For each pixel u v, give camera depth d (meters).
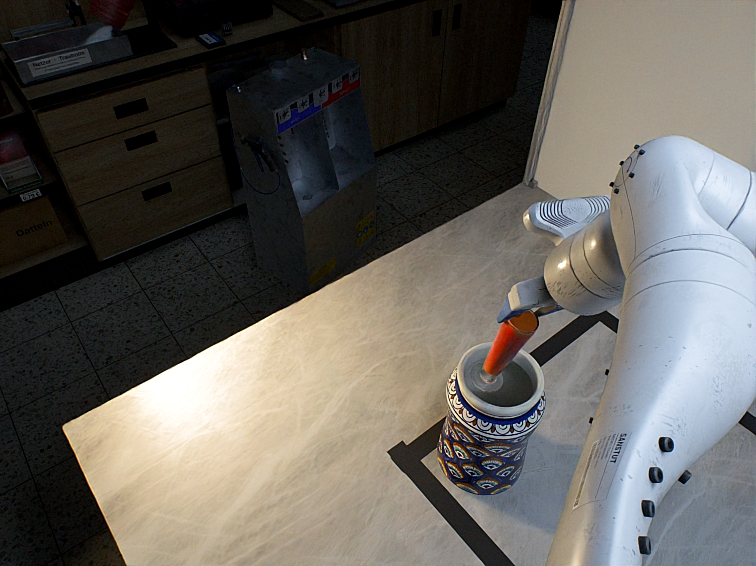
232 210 2.827
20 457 1.952
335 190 2.316
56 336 2.316
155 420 1.112
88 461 1.052
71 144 2.128
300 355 1.224
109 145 2.216
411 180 3.078
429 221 2.842
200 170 2.521
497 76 3.361
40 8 2.223
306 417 1.120
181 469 1.043
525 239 1.491
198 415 1.120
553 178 1.589
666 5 1.161
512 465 0.963
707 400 0.254
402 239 2.747
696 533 0.973
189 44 2.279
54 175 2.291
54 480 1.897
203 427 1.102
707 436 0.255
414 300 1.338
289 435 1.093
